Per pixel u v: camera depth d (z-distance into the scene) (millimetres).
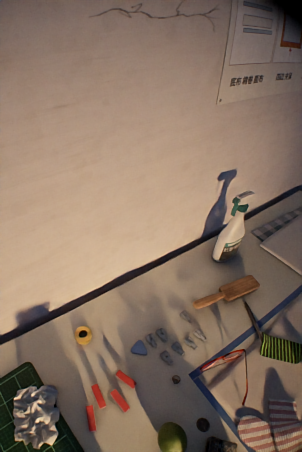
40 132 458
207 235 1032
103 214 663
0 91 384
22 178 494
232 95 631
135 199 690
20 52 364
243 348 674
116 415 580
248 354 659
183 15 443
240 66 584
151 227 804
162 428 518
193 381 624
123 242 778
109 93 476
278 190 1142
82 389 627
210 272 870
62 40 381
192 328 729
